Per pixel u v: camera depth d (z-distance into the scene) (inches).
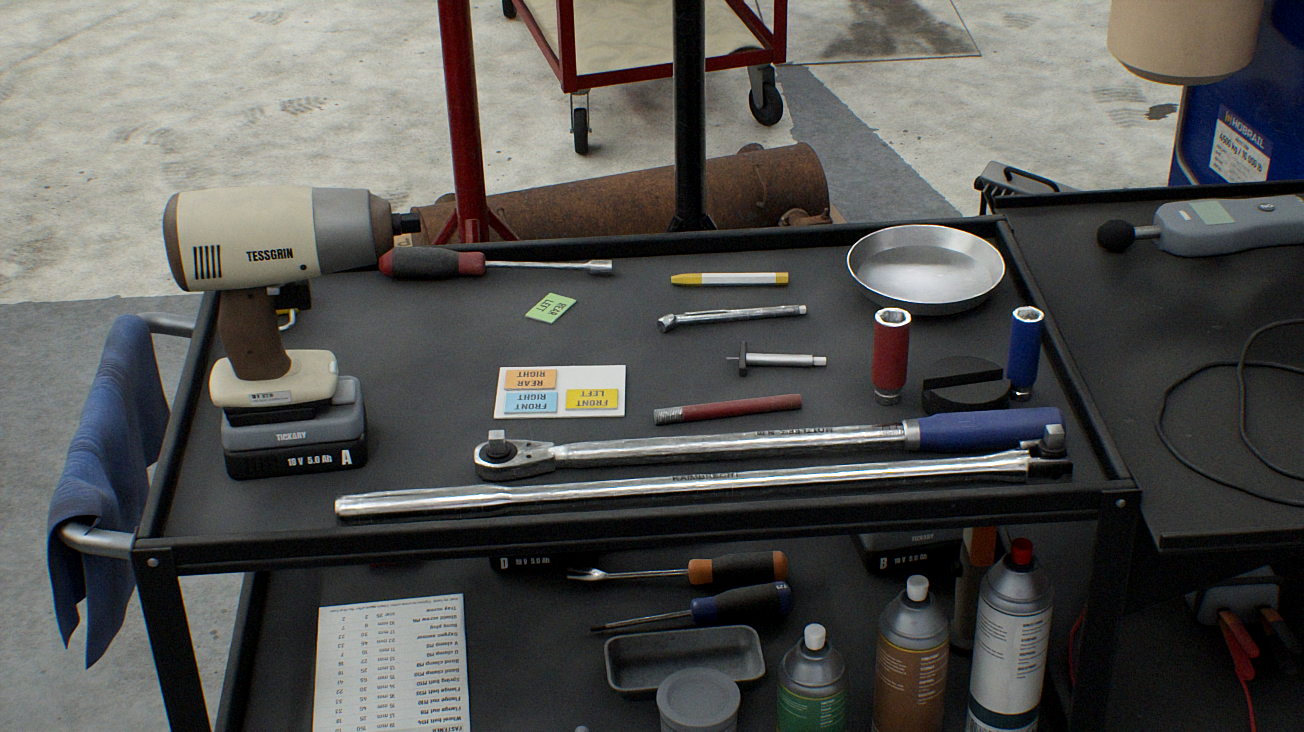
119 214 145.43
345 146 155.03
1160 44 80.73
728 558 73.54
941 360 62.04
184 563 55.42
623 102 161.35
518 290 68.77
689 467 59.00
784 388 62.77
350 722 67.54
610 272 69.26
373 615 72.60
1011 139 153.43
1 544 109.95
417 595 73.72
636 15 161.60
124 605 61.73
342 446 58.65
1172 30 80.15
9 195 148.59
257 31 176.80
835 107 159.53
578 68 151.85
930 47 169.83
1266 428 60.30
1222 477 58.09
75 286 135.91
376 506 56.15
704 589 73.65
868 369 63.67
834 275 69.21
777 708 64.64
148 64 170.55
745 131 155.87
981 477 57.51
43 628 103.39
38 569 107.86
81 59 171.84
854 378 63.21
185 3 183.29
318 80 166.72
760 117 156.48
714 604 71.48
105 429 61.74
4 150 155.66
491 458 58.38
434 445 60.35
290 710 68.28
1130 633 71.02
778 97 154.23
